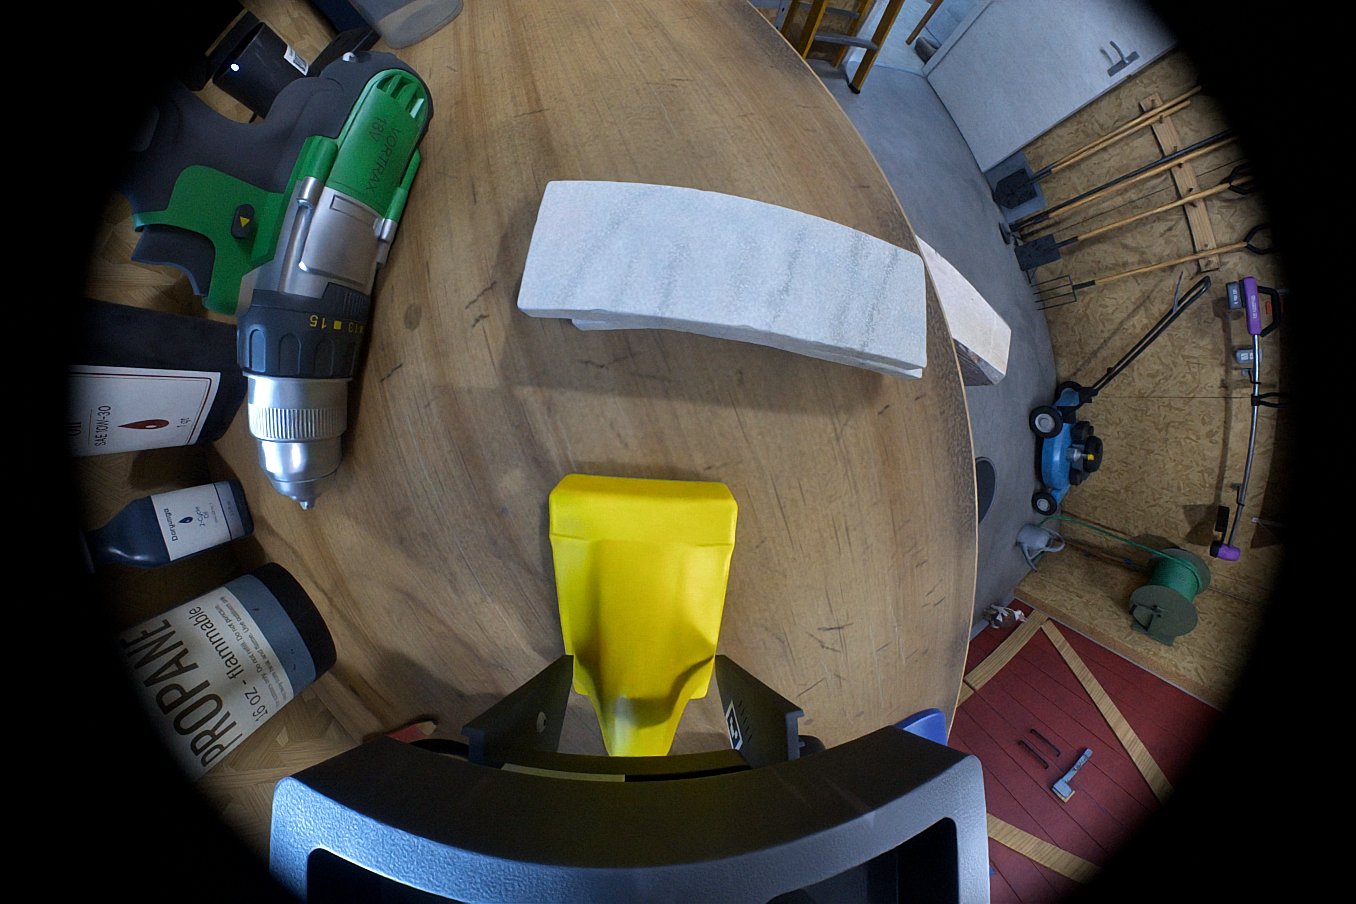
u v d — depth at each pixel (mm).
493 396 106
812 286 85
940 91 1034
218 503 66
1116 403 843
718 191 111
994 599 1271
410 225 97
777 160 112
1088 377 1010
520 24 92
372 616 102
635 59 102
